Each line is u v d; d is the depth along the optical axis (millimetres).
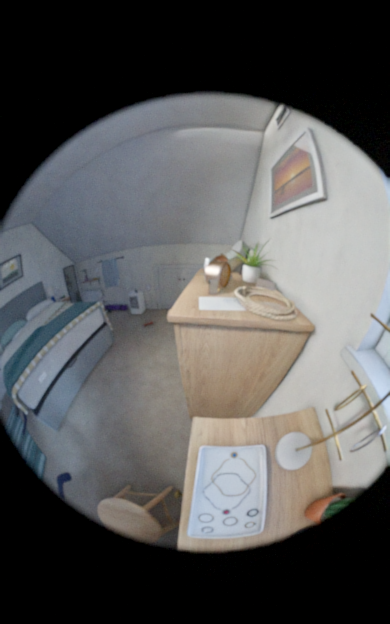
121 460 442
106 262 1838
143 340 1649
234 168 648
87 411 680
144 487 306
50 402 393
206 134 279
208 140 348
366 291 144
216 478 141
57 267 1367
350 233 148
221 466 167
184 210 1221
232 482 130
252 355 415
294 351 401
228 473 150
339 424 149
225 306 398
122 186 720
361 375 129
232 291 531
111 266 1884
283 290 583
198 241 1768
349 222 135
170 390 1081
